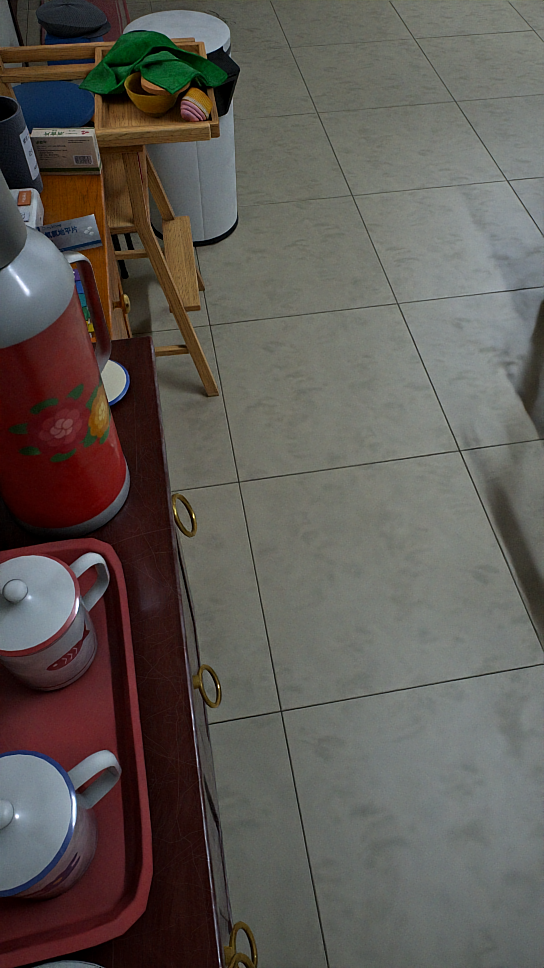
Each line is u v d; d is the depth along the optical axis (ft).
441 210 8.162
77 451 1.988
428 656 5.015
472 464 6.017
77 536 2.281
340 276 7.449
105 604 2.150
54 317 1.640
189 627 3.847
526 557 5.494
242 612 5.196
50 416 1.827
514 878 4.213
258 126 9.202
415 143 9.003
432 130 9.193
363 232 7.900
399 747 4.647
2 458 1.928
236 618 5.168
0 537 2.289
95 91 4.769
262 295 7.259
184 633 2.107
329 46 10.565
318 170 8.617
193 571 5.389
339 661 4.986
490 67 10.232
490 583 5.359
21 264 1.580
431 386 6.541
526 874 4.226
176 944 1.652
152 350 2.800
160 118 4.714
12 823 1.474
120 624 2.064
